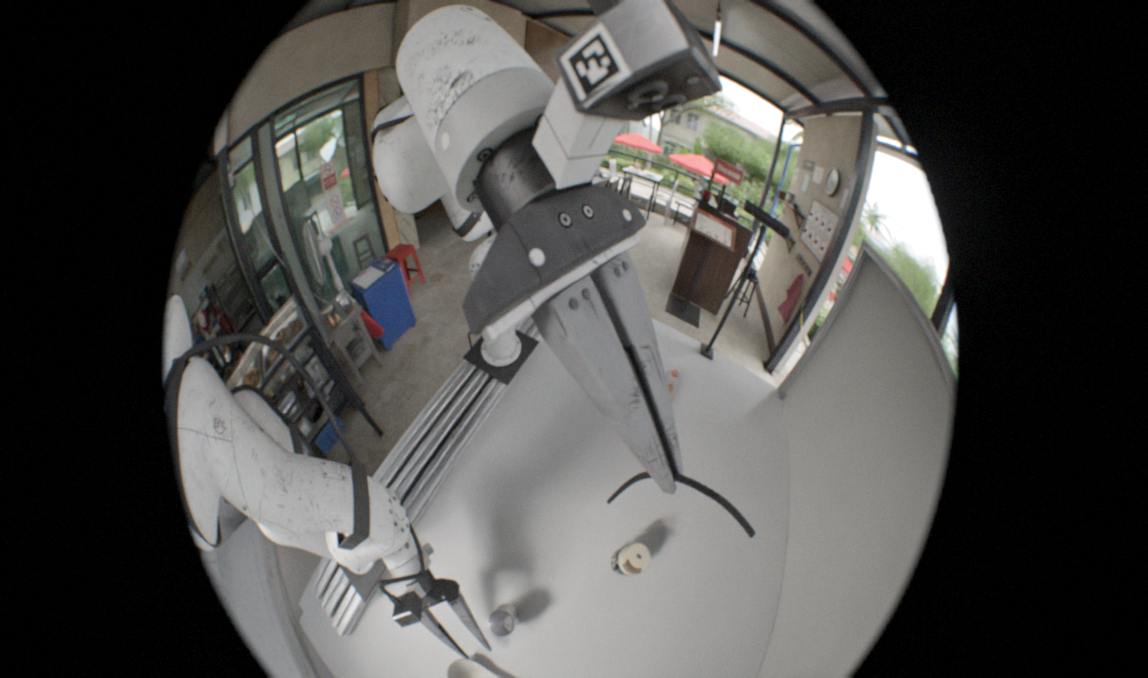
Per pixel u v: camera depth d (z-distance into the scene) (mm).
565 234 96
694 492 572
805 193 1671
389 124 147
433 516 494
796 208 1869
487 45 64
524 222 87
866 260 306
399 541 218
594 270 120
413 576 241
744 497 551
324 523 133
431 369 1831
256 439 88
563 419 692
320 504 136
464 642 326
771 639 253
